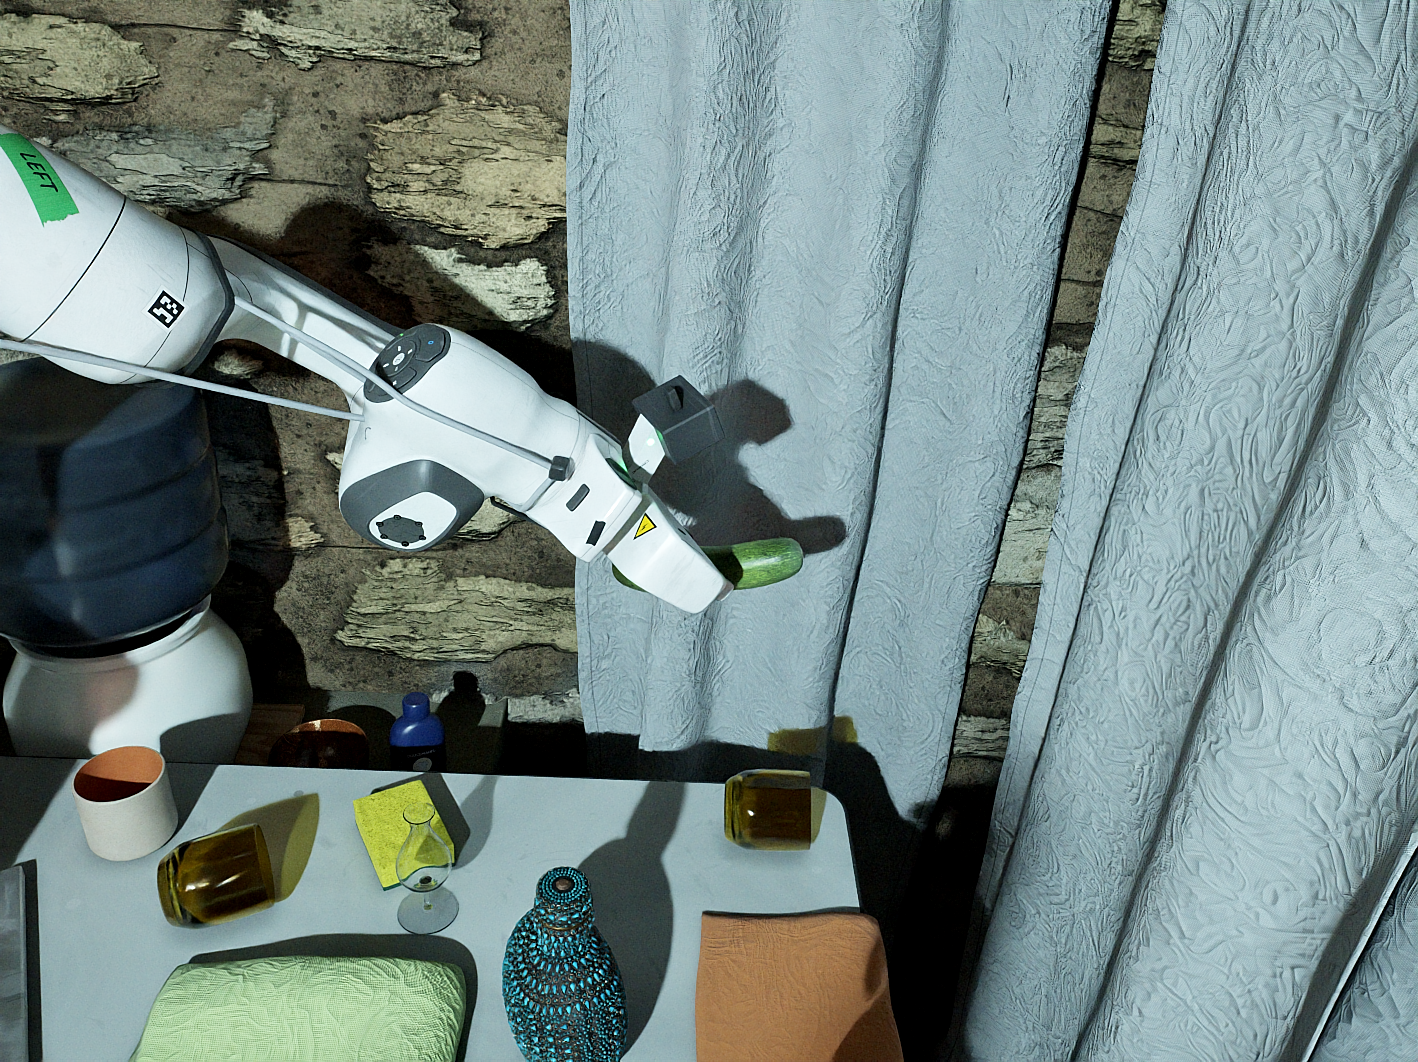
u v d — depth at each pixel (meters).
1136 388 1.067
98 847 1.038
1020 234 1.102
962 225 1.146
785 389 1.222
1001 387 1.195
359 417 0.769
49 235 0.621
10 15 1.124
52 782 1.135
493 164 1.198
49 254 0.623
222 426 1.351
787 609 1.328
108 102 1.159
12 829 1.078
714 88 1.016
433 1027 0.883
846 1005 0.959
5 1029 0.880
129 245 0.651
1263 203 0.807
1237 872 0.798
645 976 0.979
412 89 1.170
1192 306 0.883
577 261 1.159
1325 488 0.684
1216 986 0.839
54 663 1.163
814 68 1.071
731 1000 0.957
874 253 1.088
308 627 1.515
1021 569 1.471
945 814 1.700
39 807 1.105
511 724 1.575
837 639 1.340
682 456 0.849
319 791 1.148
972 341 1.184
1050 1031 1.183
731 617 1.372
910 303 1.207
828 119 1.079
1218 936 0.824
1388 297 0.631
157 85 1.171
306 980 0.903
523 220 1.225
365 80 1.166
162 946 0.974
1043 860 1.159
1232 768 0.783
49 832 1.078
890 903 1.612
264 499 1.404
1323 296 0.763
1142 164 1.005
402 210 1.220
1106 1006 0.972
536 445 0.786
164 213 1.230
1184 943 0.850
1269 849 0.774
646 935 1.017
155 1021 0.888
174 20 1.137
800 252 1.147
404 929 1.006
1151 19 1.130
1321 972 0.733
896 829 1.539
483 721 1.529
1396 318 0.624
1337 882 0.725
